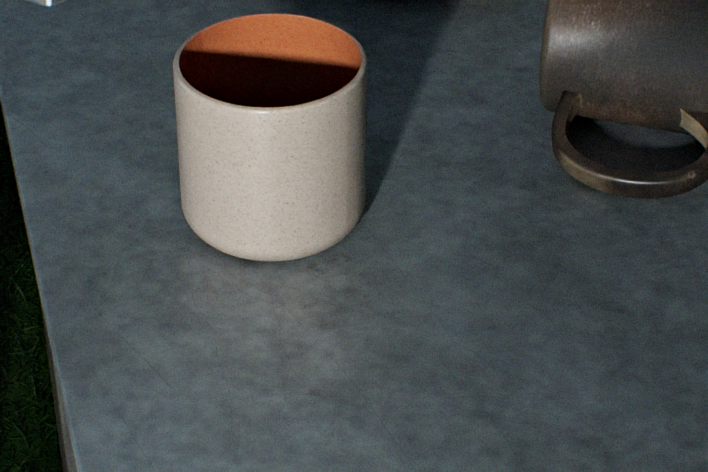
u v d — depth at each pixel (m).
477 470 0.646
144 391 0.681
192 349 0.702
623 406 0.675
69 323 0.714
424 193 0.790
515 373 0.691
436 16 0.921
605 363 0.696
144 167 0.806
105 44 0.897
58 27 0.911
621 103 0.801
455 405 0.675
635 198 0.788
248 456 0.652
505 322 0.716
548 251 0.756
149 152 0.816
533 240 0.762
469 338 0.708
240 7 0.928
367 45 0.896
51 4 0.737
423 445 0.657
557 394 0.681
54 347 0.702
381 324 0.715
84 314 0.719
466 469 0.647
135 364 0.694
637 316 0.720
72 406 0.673
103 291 0.731
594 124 0.837
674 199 0.788
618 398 0.679
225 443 0.657
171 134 0.828
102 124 0.835
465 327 0.714
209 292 0.731
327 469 0.646
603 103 0.805
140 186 0.794
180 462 0.649
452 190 0.792
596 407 0.675
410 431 0.663
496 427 0.665
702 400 0.678
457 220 0.774
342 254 0.753
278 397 0.679
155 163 0.809
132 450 0.654
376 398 0.679
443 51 0.892
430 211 0.779
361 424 0.666
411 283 0.737
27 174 0.801
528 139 0.826
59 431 1.341
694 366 0.694
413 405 0.675
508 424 0.667
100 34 0.905
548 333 0.711
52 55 0.888
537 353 0.701
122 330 0.711
